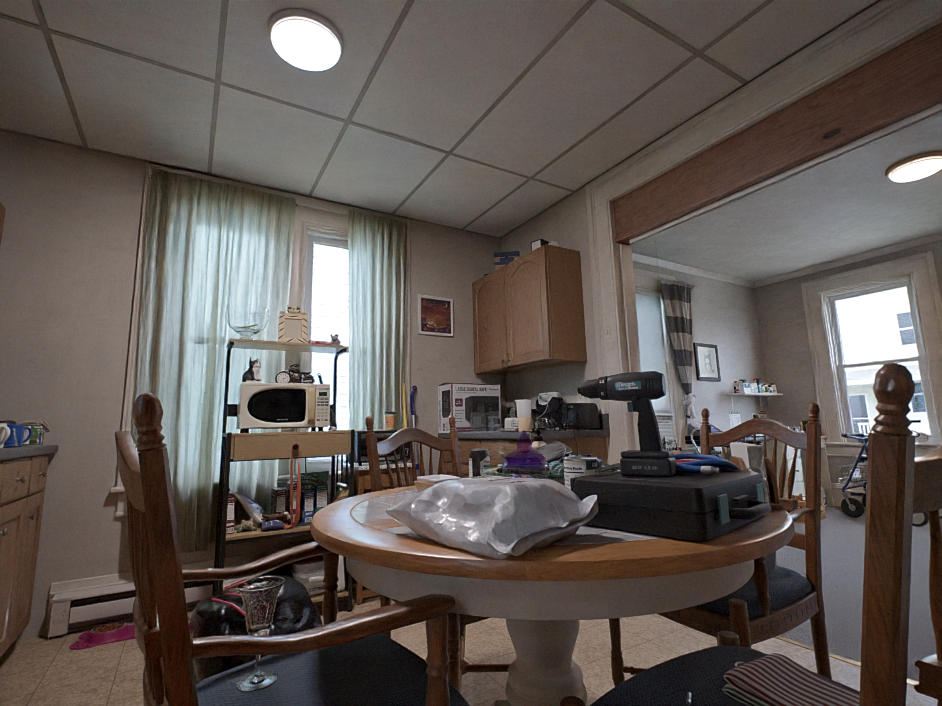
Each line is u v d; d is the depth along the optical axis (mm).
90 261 2639
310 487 2780
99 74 2158
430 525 788
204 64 2115
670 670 891
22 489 1977
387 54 2091
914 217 4259
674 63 2183
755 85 2268
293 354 3102
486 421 3520
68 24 1894
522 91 2341
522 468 1275
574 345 3120
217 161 2870
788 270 5680
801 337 5659
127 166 2798
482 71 2202
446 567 709
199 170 2965
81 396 2530
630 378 964
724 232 4487
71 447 2478
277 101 2360
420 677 888
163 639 575
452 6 1861
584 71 2220
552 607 738
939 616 502
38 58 2059
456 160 2927
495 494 754
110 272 2678
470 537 724
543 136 2707
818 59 2051
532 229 3767
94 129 2542
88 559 2446
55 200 2600
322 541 900
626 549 718
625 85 2317
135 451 683
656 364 5006
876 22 1879
